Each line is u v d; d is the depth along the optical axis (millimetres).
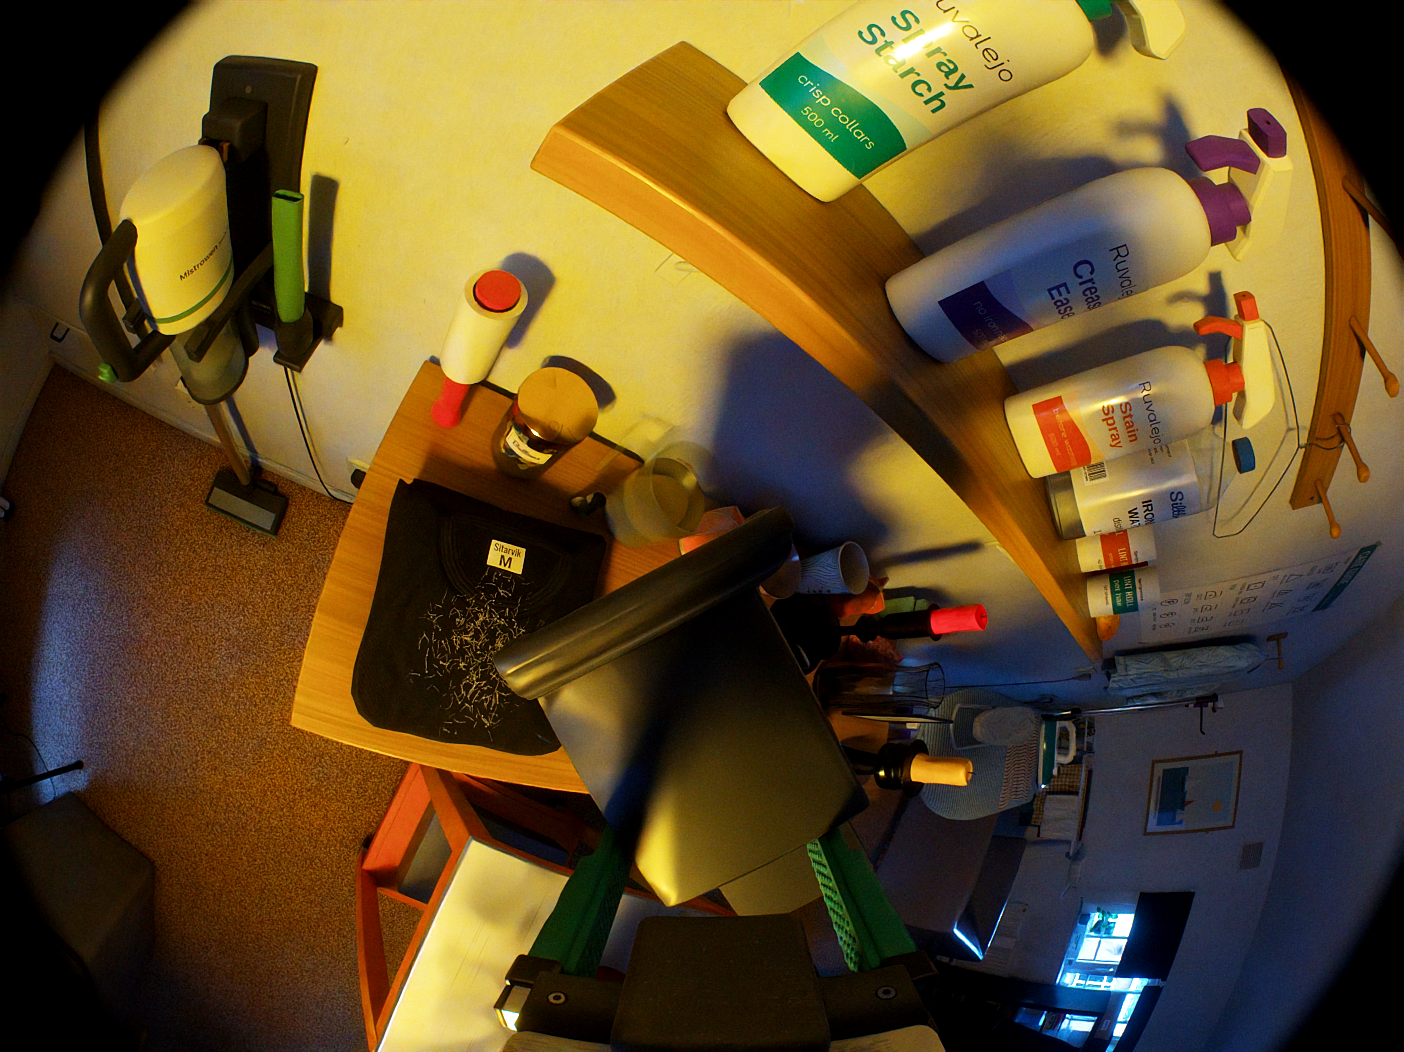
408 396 437
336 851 811
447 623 384
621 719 160
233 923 523
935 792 863
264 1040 372
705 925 72
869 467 558
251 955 515
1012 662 1422
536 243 319
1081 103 117
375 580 396
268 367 484
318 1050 485
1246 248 76
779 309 156
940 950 1431
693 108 137
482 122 207
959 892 1304
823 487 625
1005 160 182
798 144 148
